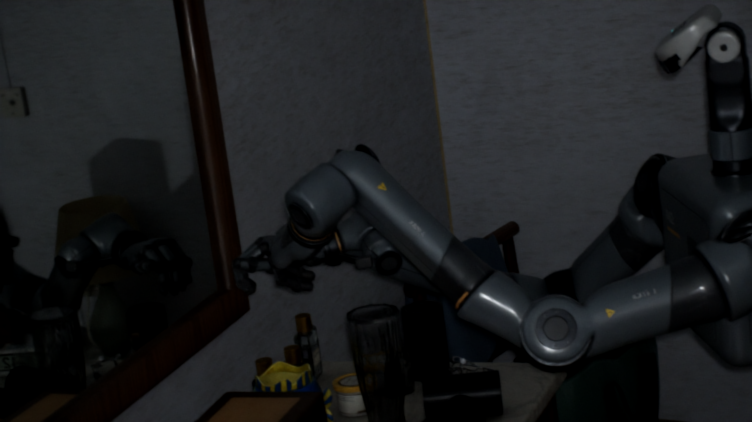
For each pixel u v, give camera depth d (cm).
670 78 372.4
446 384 275.1
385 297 361.6
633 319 225.2
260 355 306.0
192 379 282.5
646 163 272.2
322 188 229.3
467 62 387.3
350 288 344.4
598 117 380.3
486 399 273.8
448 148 394.6
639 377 358.8
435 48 389.0
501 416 276.6
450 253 228.8
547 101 383.3
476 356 360.6
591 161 383.6
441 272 229.3
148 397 269.1
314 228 231.3
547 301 225.9
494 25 382.8
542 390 285.2
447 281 229.7
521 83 384.3
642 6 370.2
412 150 378.4
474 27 384.5
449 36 387.1
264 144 309.7
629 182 381.9
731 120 245.5
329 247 278.4
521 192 391.4
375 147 358.5
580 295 283.7
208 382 287.6
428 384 275.6
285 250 242.5
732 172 246.8
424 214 231.1
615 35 374.0
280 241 244.4
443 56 388.9
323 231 231.0
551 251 392.8
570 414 339.6
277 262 244.6
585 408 340.9
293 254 240.8
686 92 372.0
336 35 341.1
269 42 312.7
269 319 309.8
